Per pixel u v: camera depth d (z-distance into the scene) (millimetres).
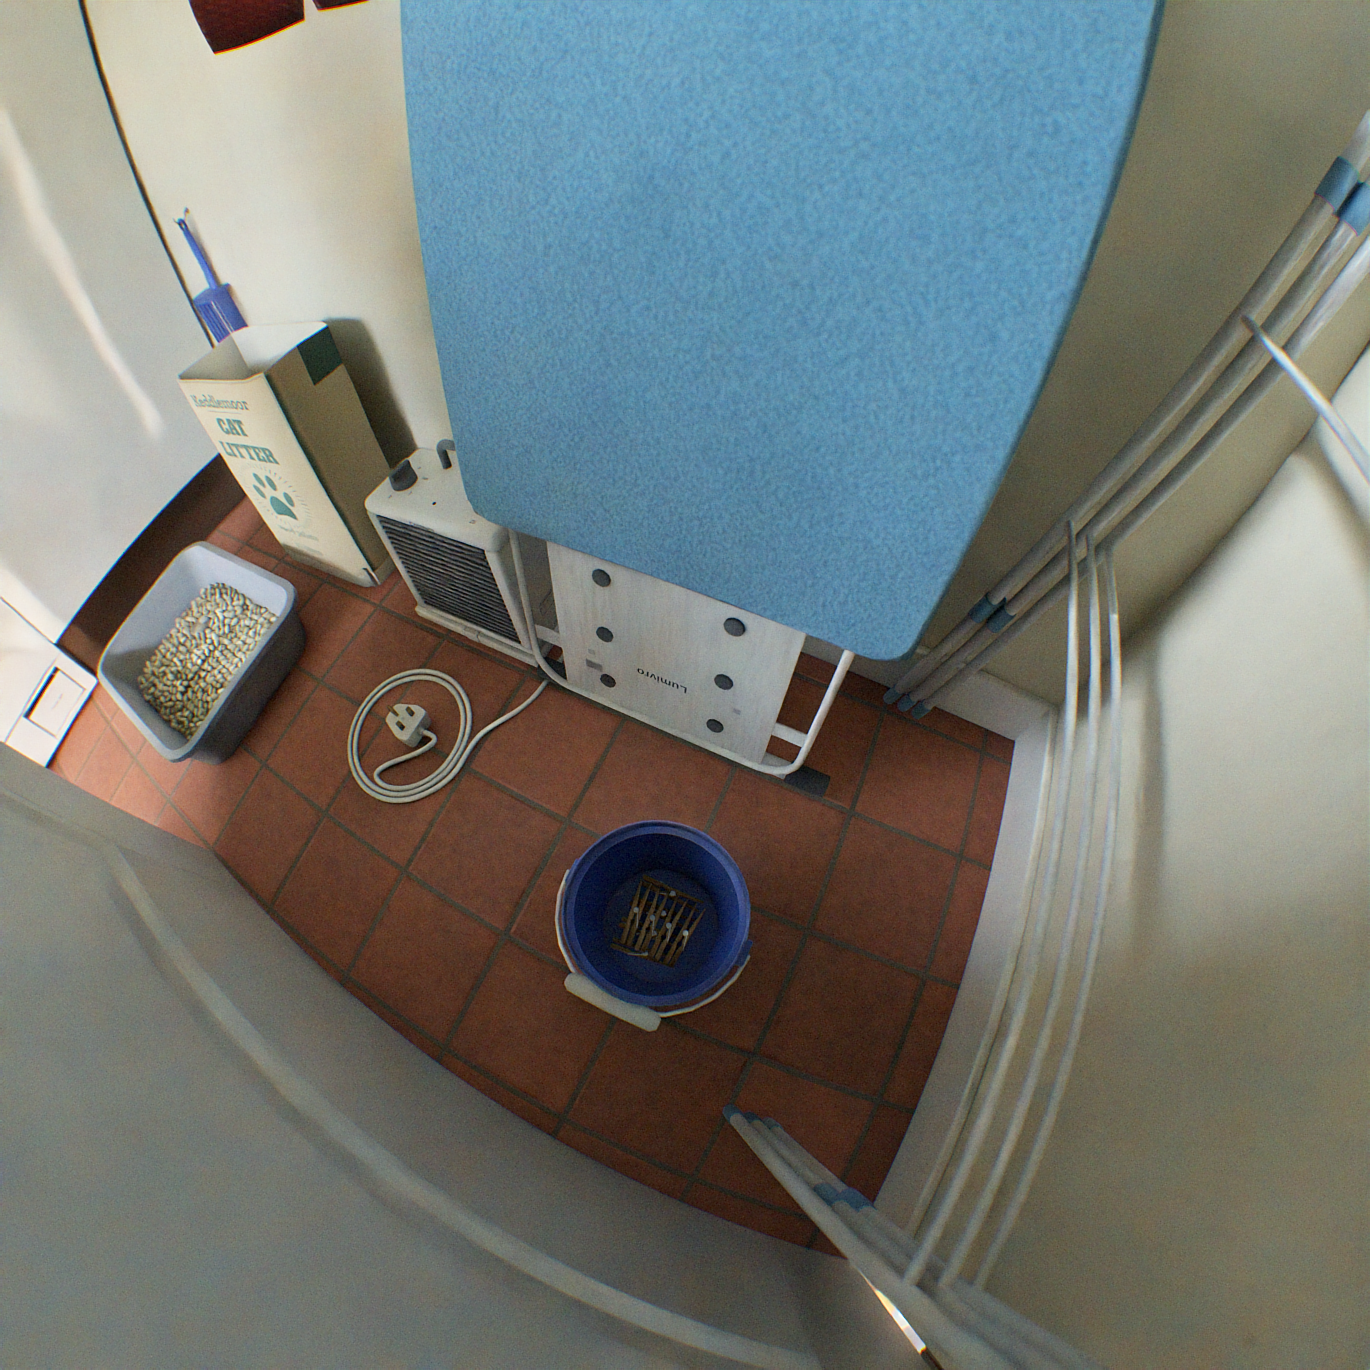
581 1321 185
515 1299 181
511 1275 208
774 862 606
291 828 611
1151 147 146
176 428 686
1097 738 279
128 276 442
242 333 556
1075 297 160
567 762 664
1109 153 105
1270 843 204
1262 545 267
